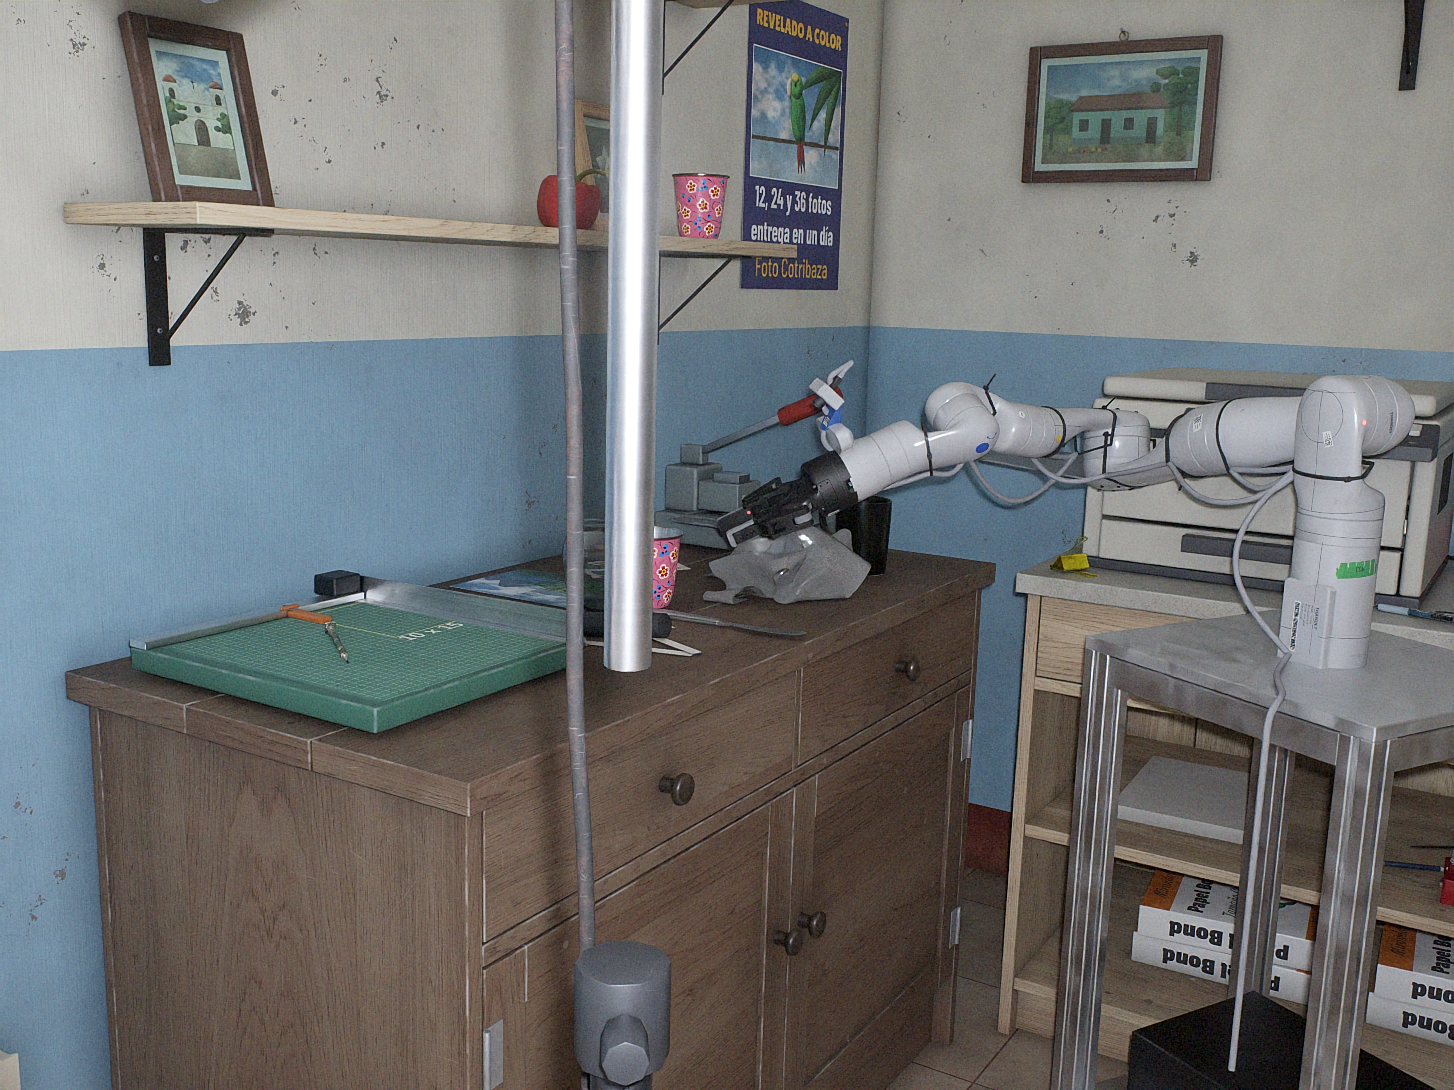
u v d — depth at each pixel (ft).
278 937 4.291
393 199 5.612
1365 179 7.654
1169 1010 7.056
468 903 3.839
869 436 5.809
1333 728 4.677
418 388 5.856
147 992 4.709
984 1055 7.200
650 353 1.638
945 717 6.674
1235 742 8.351
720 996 5.170
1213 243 8.119
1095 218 8.460
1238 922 6.443
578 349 1.763
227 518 5.114
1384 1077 5.591
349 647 4.622
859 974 6.237
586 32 6.508
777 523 5.731
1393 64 7.504
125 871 4.675
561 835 4.166
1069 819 7.271
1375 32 7.528
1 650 4.433
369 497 5.695
